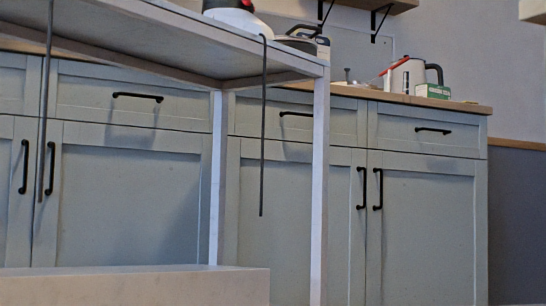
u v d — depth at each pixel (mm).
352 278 2374
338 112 2412
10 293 1214
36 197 1924
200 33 1517
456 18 3451
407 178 2526
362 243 2404
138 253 2050
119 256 2024
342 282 2364
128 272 1447
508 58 3594
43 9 1464
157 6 1426
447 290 2570
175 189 2119
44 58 1964
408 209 2517
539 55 3702
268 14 2956
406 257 2496
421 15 3349
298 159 2315
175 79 1962
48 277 1274
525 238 3548
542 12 1106
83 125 1999
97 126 2017
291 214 2295
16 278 1225
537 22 1153
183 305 1534
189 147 2142
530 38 3680
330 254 2351
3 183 1895
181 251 2112
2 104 1903
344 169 2404
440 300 2551
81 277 1330
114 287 1390
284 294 2260
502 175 3509
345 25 3132
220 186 2068
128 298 1416
